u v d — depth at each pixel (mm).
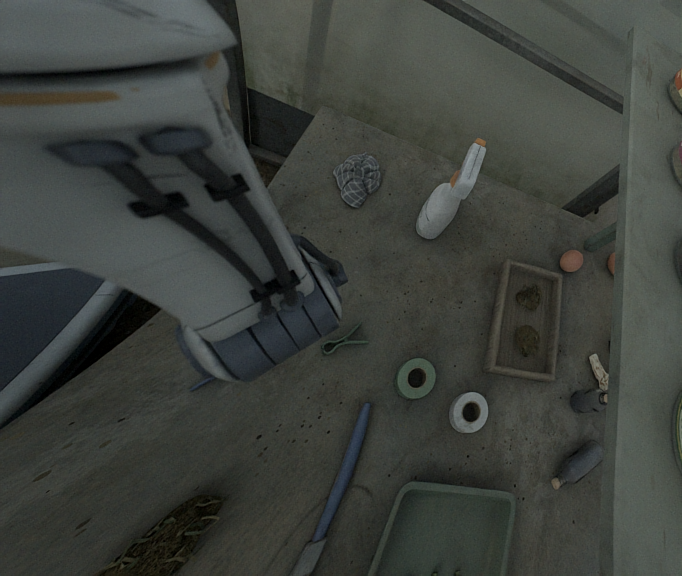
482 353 727
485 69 980
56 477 498
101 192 150
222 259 191
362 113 1163
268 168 1383
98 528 495
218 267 193
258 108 1201
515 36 878
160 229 167
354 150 776
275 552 520
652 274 361
